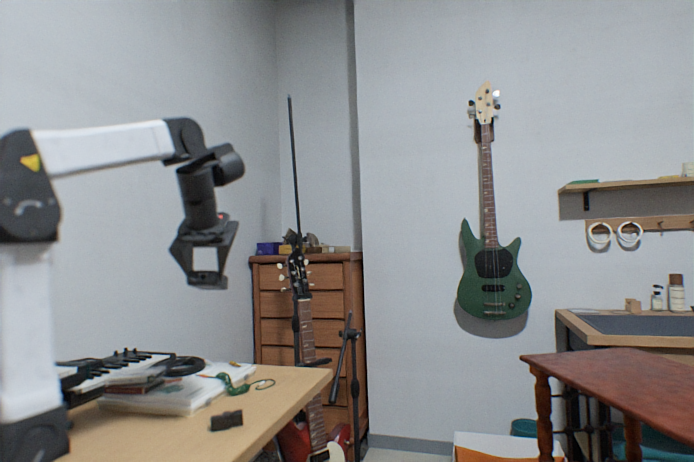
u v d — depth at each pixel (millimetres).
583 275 1899
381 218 2178
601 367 1095
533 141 1971
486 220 1923
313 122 2581
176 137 622
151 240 1550
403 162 2150
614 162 1871
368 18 2219
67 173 503
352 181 2500
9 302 450
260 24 2465
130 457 664
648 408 825
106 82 1385
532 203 1967
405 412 2123
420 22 2138
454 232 2069
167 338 1609
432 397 2085
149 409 846
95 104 1340
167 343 1607
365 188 2207
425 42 2128
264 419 793
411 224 2132
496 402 1997
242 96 2230
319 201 2559
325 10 2571
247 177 2244
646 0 1847
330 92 2552
